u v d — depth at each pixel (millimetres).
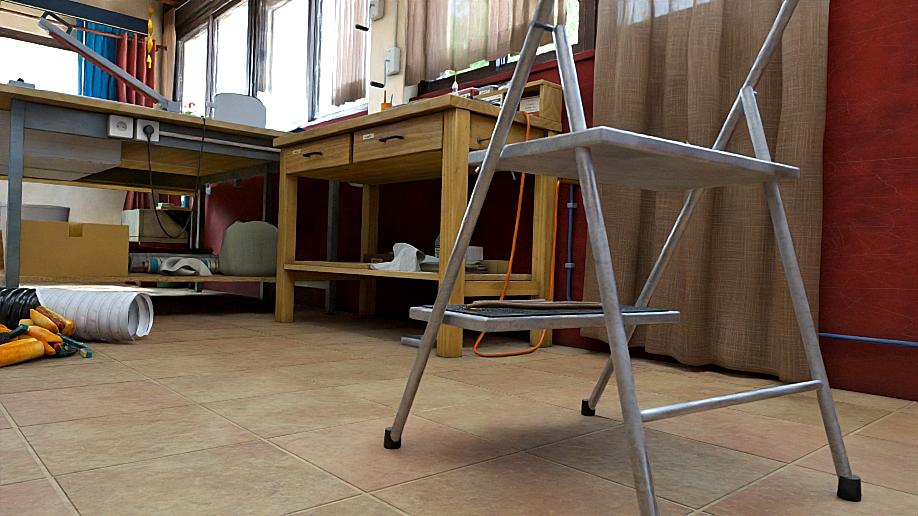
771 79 1749
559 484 892
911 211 1563
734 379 1769
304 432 1113
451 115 1992
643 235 2067
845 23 1681
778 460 1037
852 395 1596
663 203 1964
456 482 887
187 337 2251
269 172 3808
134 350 1930
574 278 2321
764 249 1763
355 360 1879
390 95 3118
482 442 1084
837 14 1696
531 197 2486
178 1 5527
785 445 1126
